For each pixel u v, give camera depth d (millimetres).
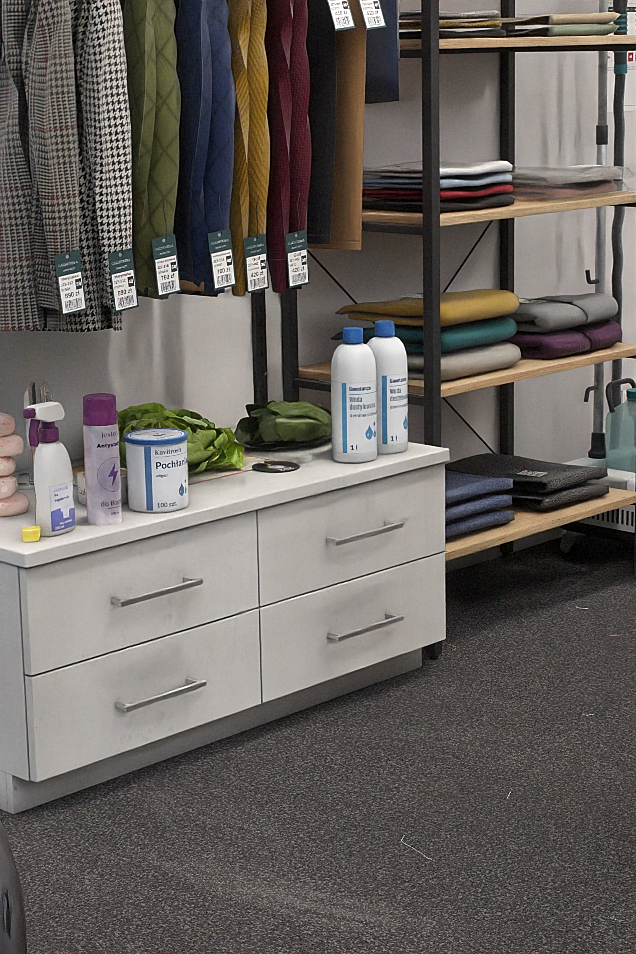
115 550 3271
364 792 3344
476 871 3021
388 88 3713
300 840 3149
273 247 3431
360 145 3528
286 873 3026
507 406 4738
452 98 4480
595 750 3519
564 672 3950
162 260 3215
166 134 3181
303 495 3570
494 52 4527
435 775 3414
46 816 3266
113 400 3267
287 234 3418
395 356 3773
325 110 3486
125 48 3142
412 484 3800
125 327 3869
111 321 3233
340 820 3226
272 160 3399
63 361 3769
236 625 3503
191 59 3205
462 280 4595
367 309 4094
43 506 3216
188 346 3998
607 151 4935
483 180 4021
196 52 3194
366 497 3708
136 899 2945
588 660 4022
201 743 3573
